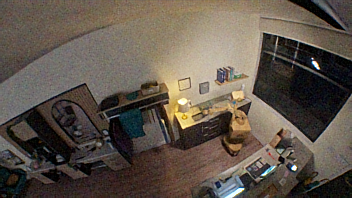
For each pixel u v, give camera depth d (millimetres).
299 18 903
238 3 734
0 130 1044
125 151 1965
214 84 2470
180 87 2221
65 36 664
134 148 2745
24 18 129
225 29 1836
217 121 2483
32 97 1221
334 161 869
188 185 2115
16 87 996
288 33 1239
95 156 1940
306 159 1215
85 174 2169
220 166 2337
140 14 1005
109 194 1997
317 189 1100
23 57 455
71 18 339
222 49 2055
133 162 2640
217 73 2280
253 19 1745
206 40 1860
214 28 1772
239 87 2812
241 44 2118
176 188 2091
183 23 1586
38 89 1226
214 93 2618
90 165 2528
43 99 1341
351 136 657
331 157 923
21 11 103
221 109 1971
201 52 1961
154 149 2899
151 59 1754
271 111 2085
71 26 469
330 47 738
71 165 1738
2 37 124
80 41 1217
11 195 1266
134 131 2035
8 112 1053
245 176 1238
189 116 2416
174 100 2348
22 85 1045
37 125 1288
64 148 1831
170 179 2256
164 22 1497
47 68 1165
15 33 155
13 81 930
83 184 2127
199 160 2531
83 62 1386
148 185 2178
